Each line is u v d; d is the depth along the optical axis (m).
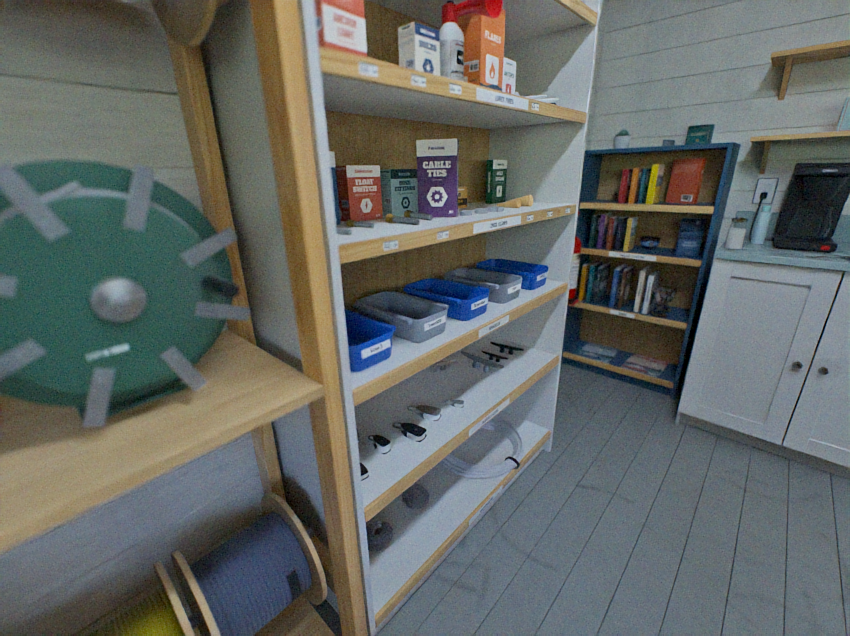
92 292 0.511
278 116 0.564
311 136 0.577
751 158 1.897
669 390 2.207
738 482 1.597
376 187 1.042
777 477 1.618
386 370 0.868
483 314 1.196
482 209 1.141
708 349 1.765
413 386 1.416
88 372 0.529
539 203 1.463
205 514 1.029
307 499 1.065
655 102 2.095
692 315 2.005
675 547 1.330
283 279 0.809
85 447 0.547
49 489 0.473
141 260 0.546
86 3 0.664
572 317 2.555
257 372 0.747
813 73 1.689
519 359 1.601
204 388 0.694
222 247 0.623
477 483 1.467
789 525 1.401
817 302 1.480
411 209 1.166
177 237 0.573
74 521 0.815
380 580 1.124
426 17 1.160
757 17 1.756
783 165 1.829
